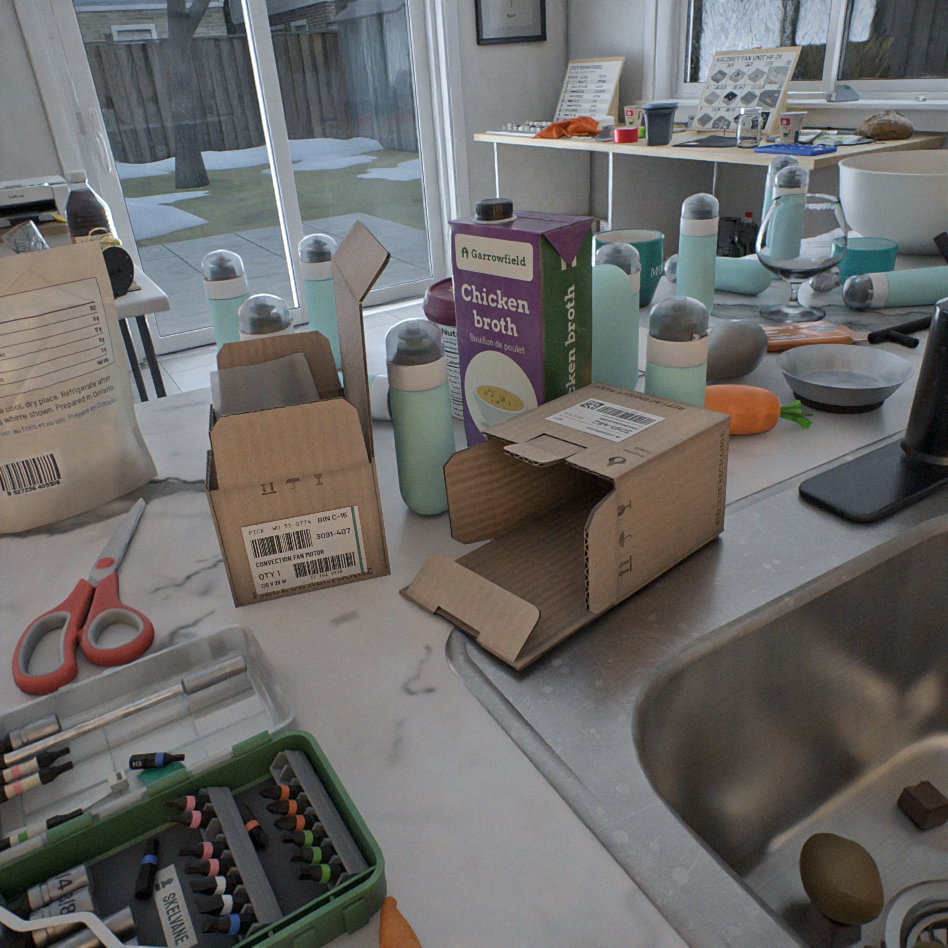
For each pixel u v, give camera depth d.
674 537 0.482
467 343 0.595
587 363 0.583
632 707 0.392
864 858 0.471
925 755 0.591
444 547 0.536
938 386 0.555
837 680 0.519
